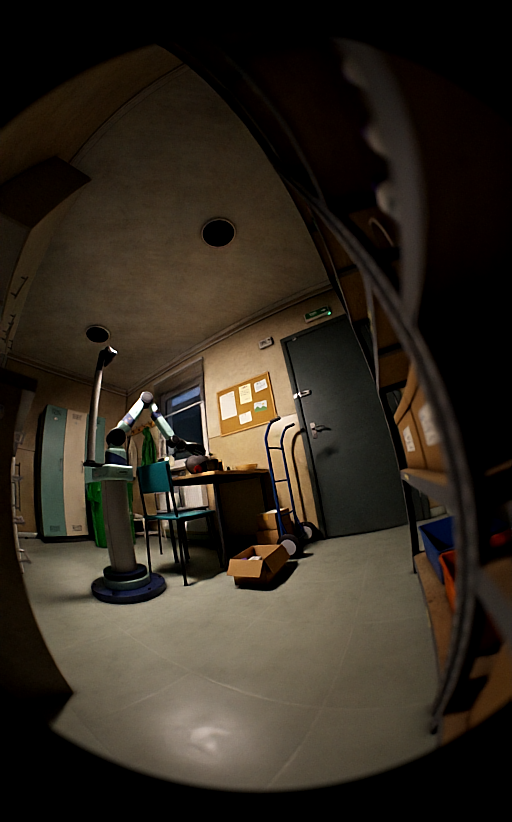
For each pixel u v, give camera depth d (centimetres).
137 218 124.6
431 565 59.4
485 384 25.2
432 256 16.1
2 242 30.6
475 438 19.3
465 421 20.4
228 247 175.5
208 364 293.3
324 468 193.1
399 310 26.0
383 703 13.9
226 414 257.8
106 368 311.7
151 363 330.0
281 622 63.6
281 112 15.1
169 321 254.5
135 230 134.5
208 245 169.4
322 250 111.3
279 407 228.5
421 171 7.7
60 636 31.9
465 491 17.7
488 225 10.0
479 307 20.5
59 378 270.6
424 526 74.4
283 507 202.5
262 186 121.3
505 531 34.0
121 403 375.4
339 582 89.2
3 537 22.6
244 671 36.1
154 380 351.2
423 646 27.6
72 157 45.7
